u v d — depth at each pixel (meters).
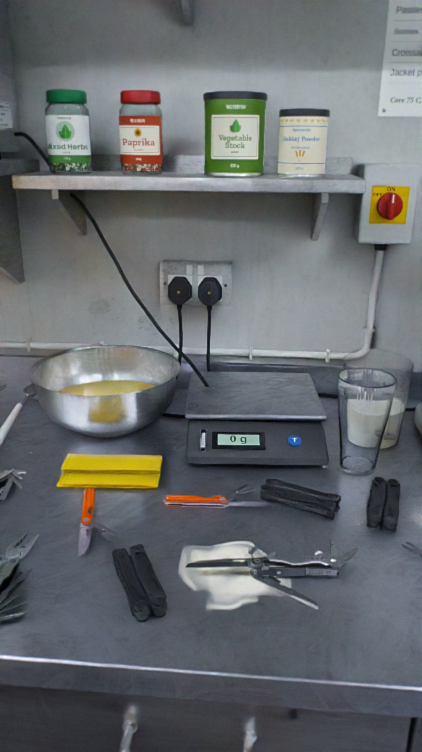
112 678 0.619
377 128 1.119
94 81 1.131
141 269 1.251
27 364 1.316
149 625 0.665
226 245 1.219
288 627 0.664
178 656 0.625
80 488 0.927
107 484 0.925
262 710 0.631
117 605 0.693
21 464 0.995
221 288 1.199
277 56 1.091
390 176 1.083
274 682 0.602
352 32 1.067
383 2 1.047
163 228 1.217
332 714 0.624
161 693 0.621
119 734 0.661
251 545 0.799
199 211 1.200
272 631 0.658
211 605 0.694
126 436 1.093
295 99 1.113
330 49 1.080
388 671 0.609
